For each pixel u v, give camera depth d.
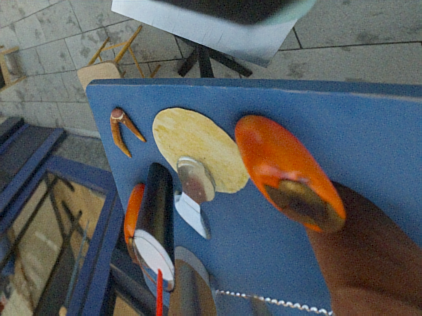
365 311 0.147
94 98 0.393
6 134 2.081
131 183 0.387
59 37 1.569
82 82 0.854
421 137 0.175
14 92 2.251
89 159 1.406
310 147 0.215
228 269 0.308
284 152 0.177
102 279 0.801
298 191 0.162
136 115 0.340
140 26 1.100
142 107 0.328
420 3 0.604
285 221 0.247
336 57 0.712
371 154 0.193
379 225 0.179
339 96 0.192
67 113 1.757
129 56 1.215
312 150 0.214
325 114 0.201
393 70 0.659
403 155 0.183
